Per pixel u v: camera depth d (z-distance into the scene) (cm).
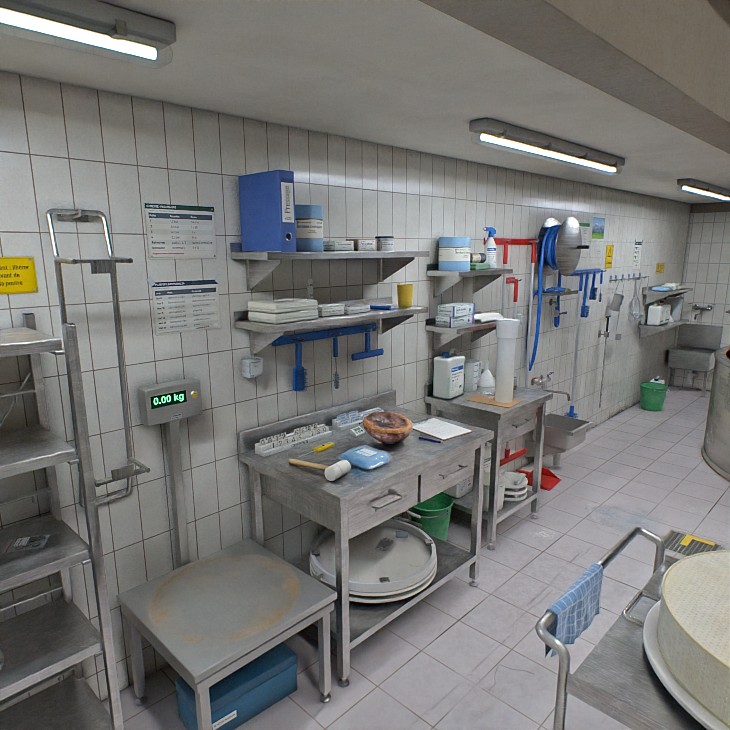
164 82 186.0
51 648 181.0
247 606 211.5
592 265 515.4
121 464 220.9
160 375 227.0
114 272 185.1
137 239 212.0
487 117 237.1
